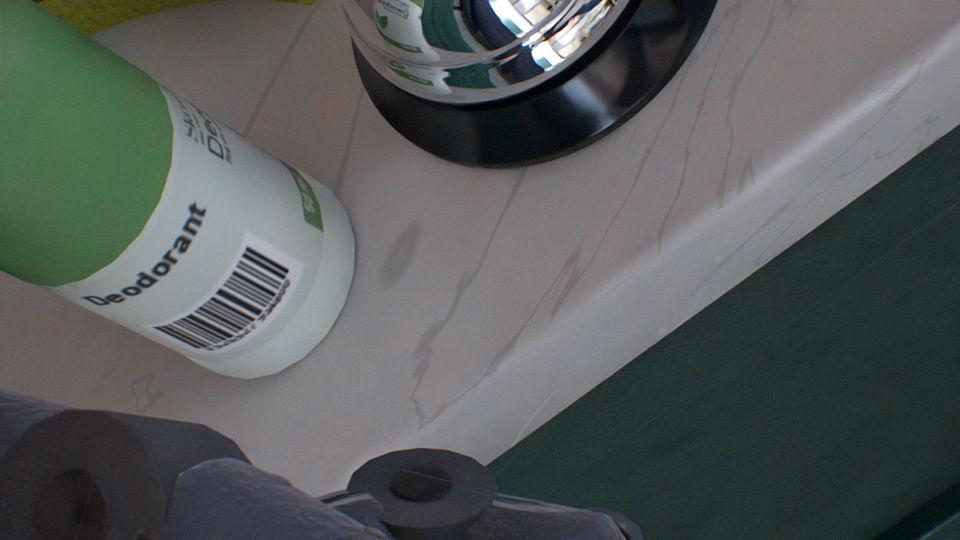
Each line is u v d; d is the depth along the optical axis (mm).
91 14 486
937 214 451
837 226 439
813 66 396
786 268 443
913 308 497
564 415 454
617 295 405
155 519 184
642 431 491
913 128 401
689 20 407
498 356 411
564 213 413
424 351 419
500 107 413
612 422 465
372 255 433
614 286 404
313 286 422
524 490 473
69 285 390
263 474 191
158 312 402
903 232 451
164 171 382
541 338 408
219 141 401
